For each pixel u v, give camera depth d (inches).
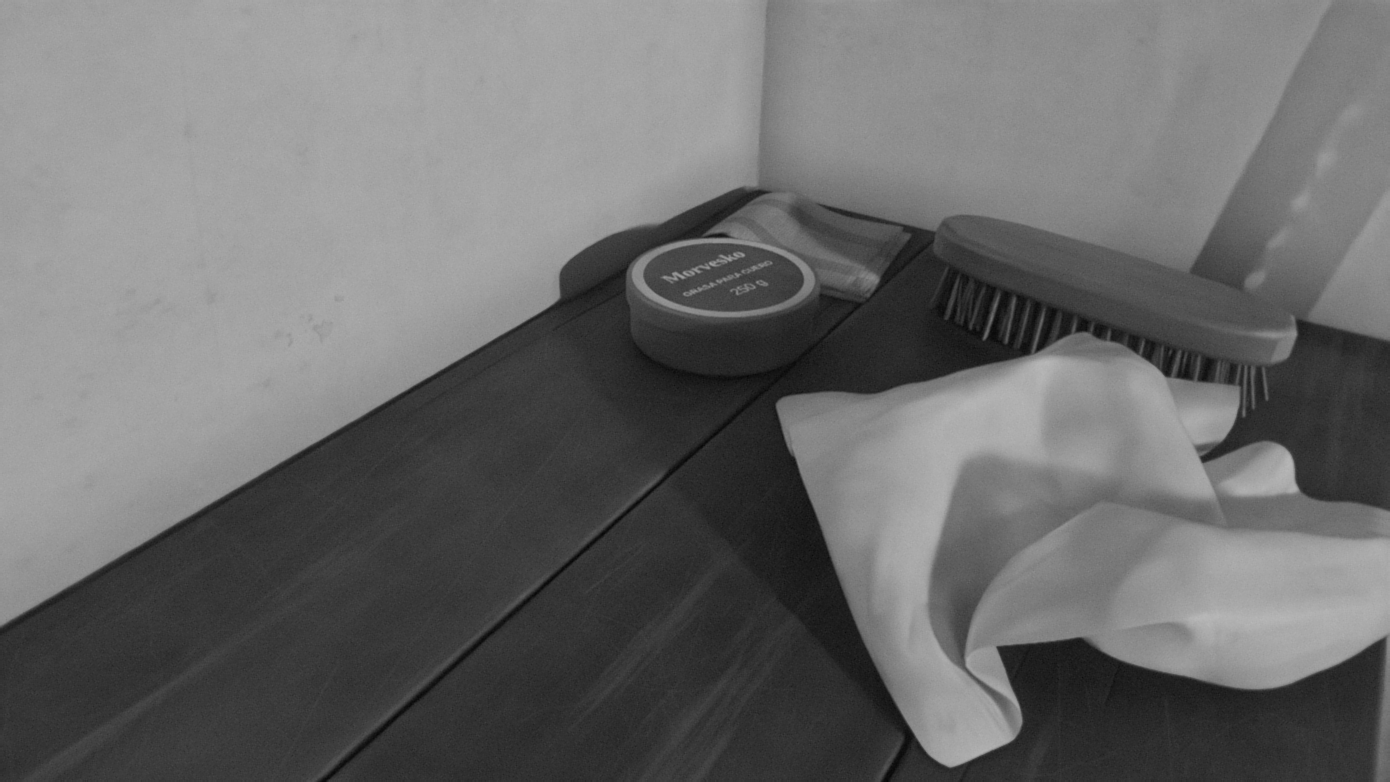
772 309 21.37
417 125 19.42
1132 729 14.09
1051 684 14.75
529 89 21.76
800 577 16.56
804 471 16.27
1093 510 14.78
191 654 14.86
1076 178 26.56
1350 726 14.22
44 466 15.23
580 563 16.72
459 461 19.05
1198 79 24.06
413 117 19.27
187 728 13.74
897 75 27.95
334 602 15.83
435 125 19.80
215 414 17.52
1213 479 17.27
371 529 17.33
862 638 14.77
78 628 15.24
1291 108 23.30
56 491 15.51
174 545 16.87
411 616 15.61
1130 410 16.15
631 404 20.86
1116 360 16.92
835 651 15.20
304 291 18.34
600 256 25.83
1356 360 23.13
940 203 28.87
